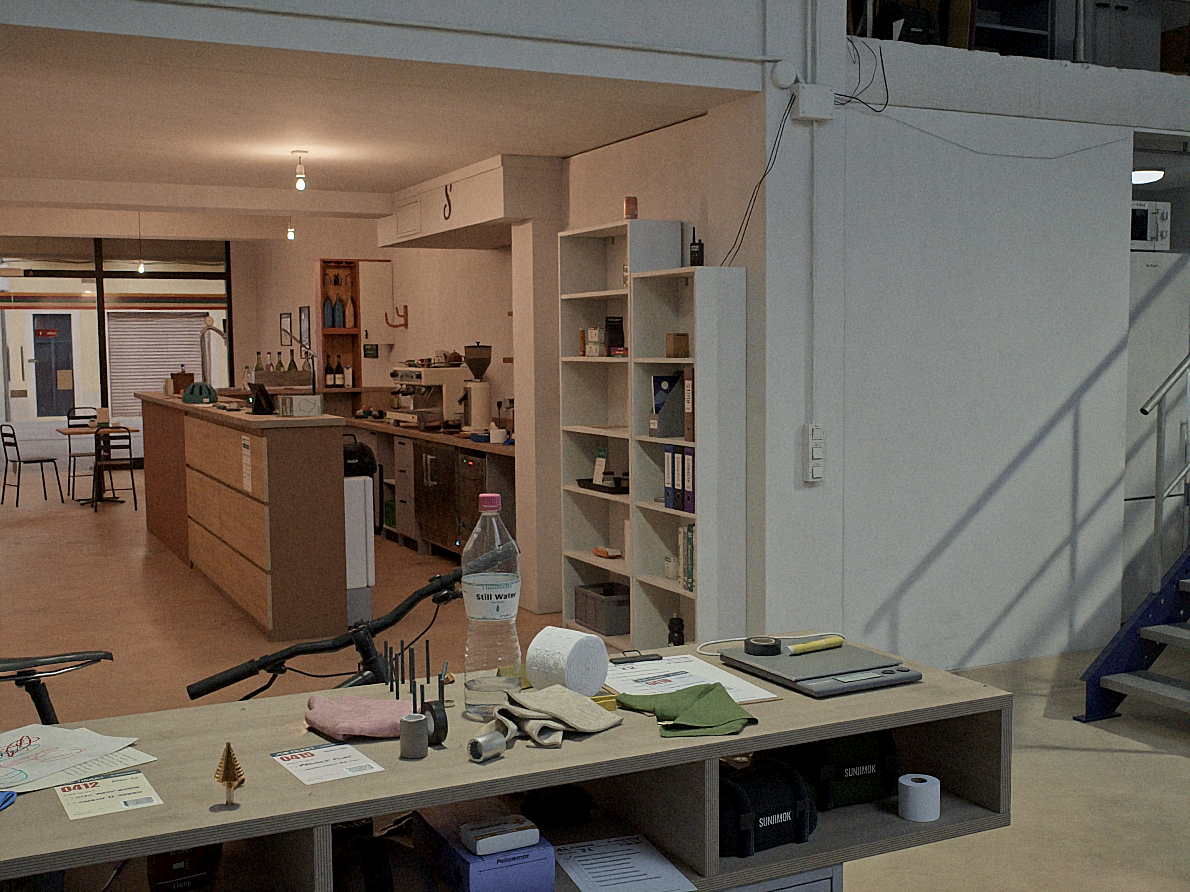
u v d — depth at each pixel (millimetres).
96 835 1462
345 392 11936
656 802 1909
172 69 4911
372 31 4721
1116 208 6388
